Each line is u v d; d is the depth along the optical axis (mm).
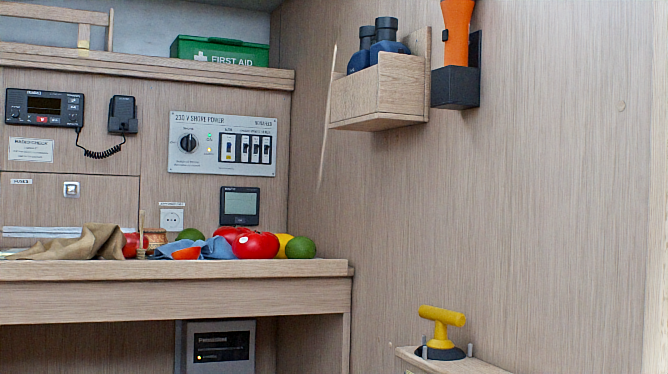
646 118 702
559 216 827
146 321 1717
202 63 1730
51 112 1599
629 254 719
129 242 1419
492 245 957
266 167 1821
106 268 1202
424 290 1136
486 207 974
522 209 896
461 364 937
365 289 1360
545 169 854
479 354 978
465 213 1026
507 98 934
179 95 1738
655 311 676
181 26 1983
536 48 877
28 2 1818
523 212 894
